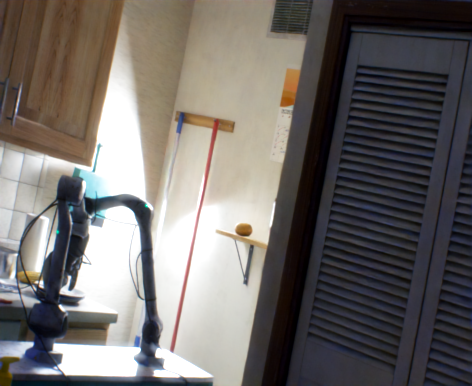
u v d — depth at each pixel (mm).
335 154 2402
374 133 2333
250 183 3351
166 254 3610
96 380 2044
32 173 2987
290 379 2387
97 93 2818
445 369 2083
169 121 3705
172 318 3527
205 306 3412
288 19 3349
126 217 3529
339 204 2387
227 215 3407
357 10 2379
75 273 2471
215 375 3320
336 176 2388
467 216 2116
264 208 3282
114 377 2096
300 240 2391
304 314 2389
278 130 3289
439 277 2125
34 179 3000
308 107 2459
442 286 2120
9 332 2267
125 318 3635
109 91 3301
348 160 2393
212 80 3584
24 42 2483
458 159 2140
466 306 2067
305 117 2461
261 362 2431
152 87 3553
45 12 2543
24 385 1859
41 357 1996
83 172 3124
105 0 2783
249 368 2458
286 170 2478
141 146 3547
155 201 3703
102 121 3291
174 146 3595
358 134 2362
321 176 2408
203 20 3679
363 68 2396
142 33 3433
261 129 3355
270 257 2469
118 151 3390
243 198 3363
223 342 3318
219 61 3573
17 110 2510
